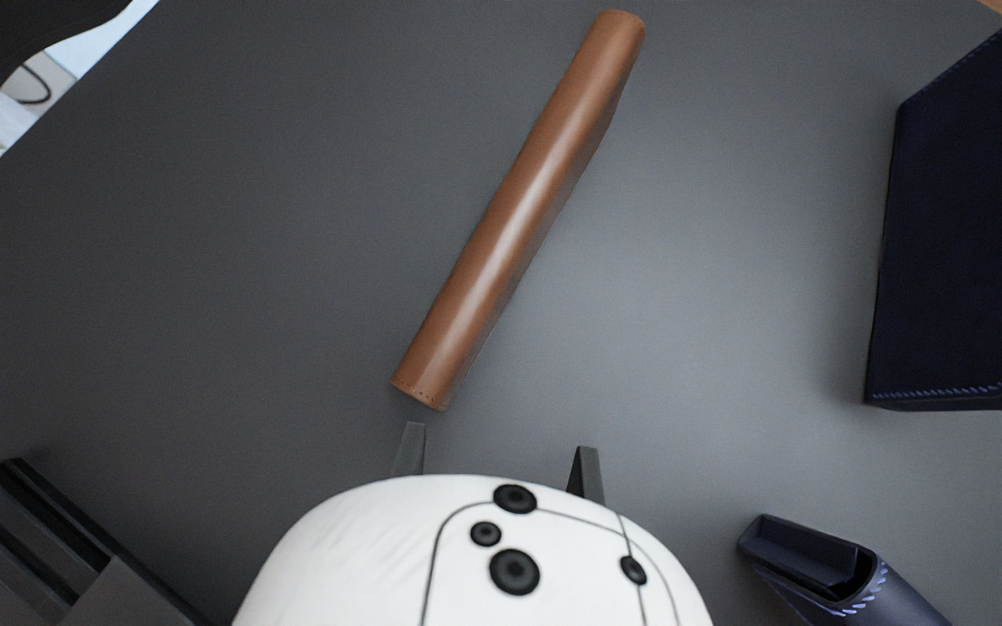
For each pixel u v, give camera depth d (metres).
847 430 0.293
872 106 0.330
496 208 0.216
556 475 0.286
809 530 0.240
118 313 0.299
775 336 0.302
